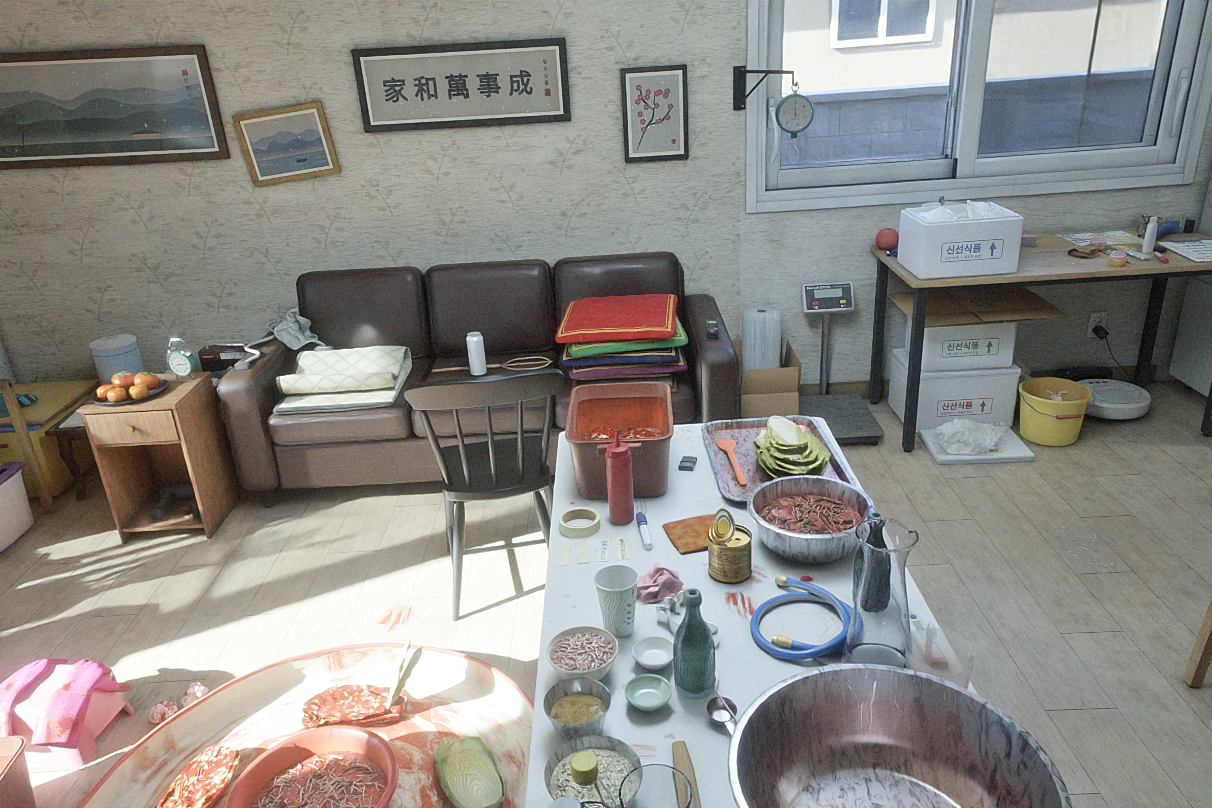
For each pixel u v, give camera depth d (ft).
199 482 11.149
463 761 7.538
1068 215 13.065
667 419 6.928
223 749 7.826
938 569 9.876
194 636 9.566
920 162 12.972
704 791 4.233
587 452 6.571
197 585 10.438
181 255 13.190
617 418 7.565
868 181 13.055
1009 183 12.877
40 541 11.581
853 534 5.733
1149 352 13.585
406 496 12.073
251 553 10.998
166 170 12.717
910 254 11.682
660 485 6.710
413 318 12.599
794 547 5.748
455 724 8.122
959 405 12.760
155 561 10.970
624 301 11.663
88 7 11.908
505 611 9.620
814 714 4.299
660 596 5.581
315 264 13.253
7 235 13.065
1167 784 7.154
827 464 6.822
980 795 4.040
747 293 13.476
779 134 12.799
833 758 4.307
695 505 6.623
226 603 10.075
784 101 11.409
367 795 7.109
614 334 10.842
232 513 11.935
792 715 4.249
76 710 7.882
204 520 11.264
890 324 13.687
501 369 12.265
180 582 10.518
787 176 13.016
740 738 3.940
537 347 12.746
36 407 12.657
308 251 13.177
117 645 9.515
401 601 9.900
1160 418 12.915
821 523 5.924
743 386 12.680
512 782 7.477
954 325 11.983
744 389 12.705
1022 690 8.144
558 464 7.350
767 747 4.145
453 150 12.629
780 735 4.211
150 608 10.083
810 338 13.764
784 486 6.325
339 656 8.785
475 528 11.212
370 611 9.768
